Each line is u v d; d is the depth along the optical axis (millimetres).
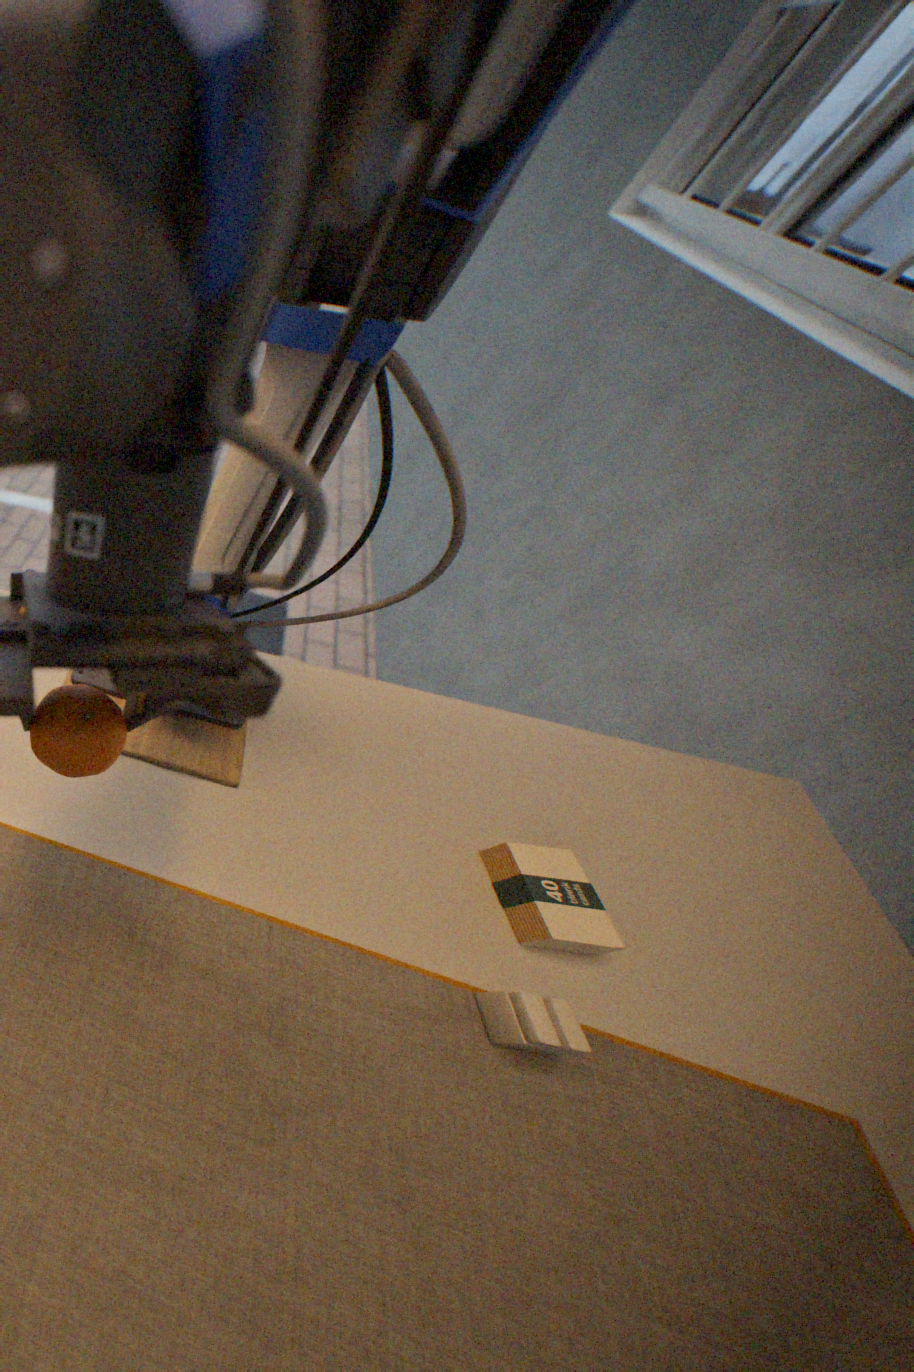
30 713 175
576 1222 303
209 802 477
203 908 416
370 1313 282
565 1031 330
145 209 89
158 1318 281
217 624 168
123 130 77
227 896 423
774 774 567
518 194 1809
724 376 795
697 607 711
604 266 1186
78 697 265
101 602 173
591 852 446
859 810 496
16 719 537
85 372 87
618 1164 319
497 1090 342
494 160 212
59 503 168
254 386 126
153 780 491
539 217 1590
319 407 203
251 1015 369
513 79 188
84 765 264
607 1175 316
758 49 1029
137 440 142
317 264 266
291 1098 340
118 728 264
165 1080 346
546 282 1412
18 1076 347
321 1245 298
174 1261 294
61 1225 303
